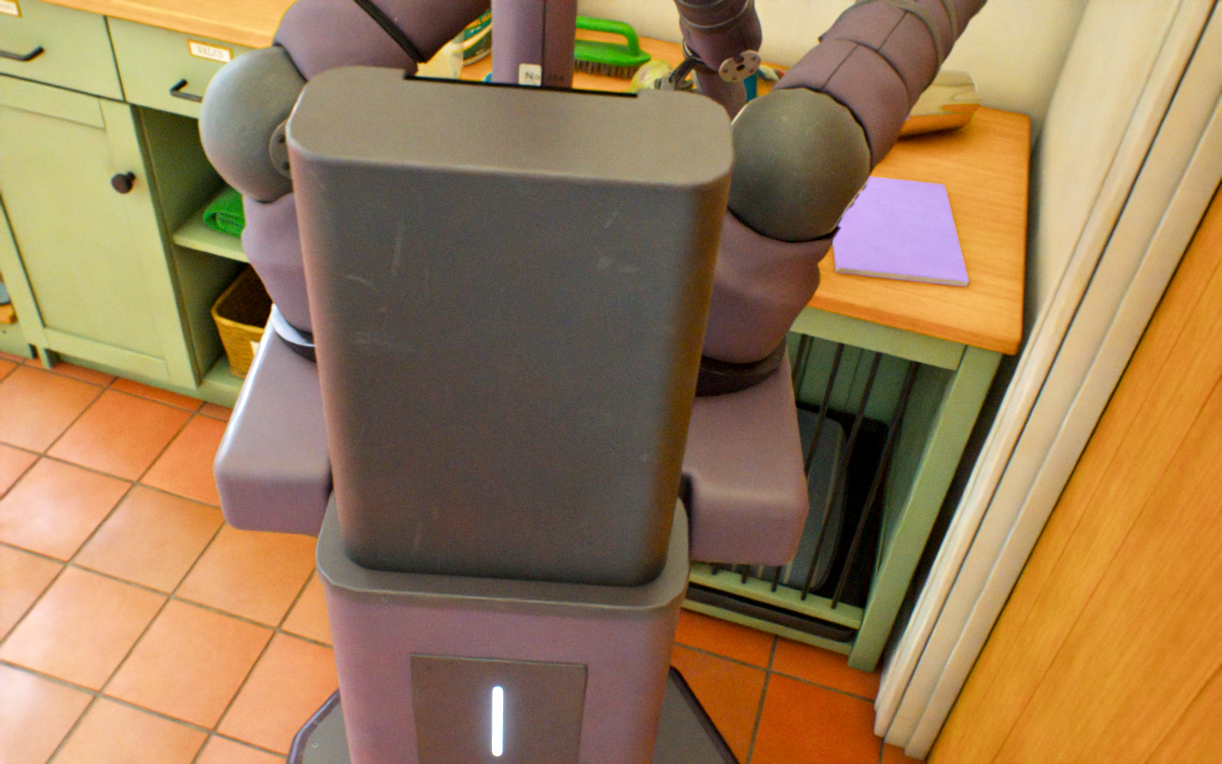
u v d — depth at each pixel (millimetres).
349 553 778
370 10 816
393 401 668
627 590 780
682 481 861
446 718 870
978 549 1483
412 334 633
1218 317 989
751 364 931
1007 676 1409
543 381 654
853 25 920
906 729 1775
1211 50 1011
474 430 683
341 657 837
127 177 1829
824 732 1820
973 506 1450
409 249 594
